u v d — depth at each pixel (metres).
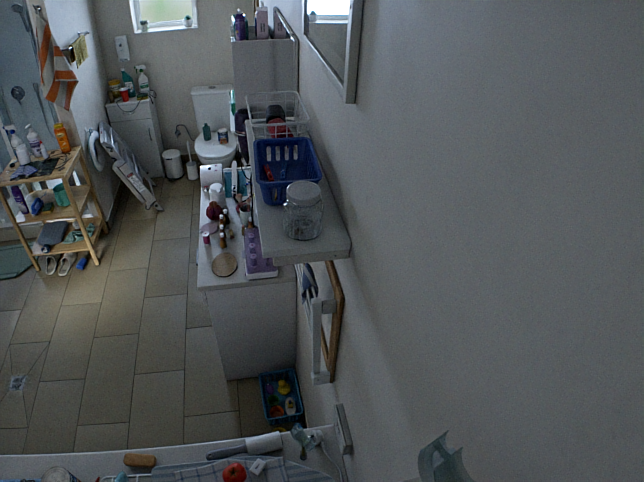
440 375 0.459
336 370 1.104
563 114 0.237
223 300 1.830
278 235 0.815
